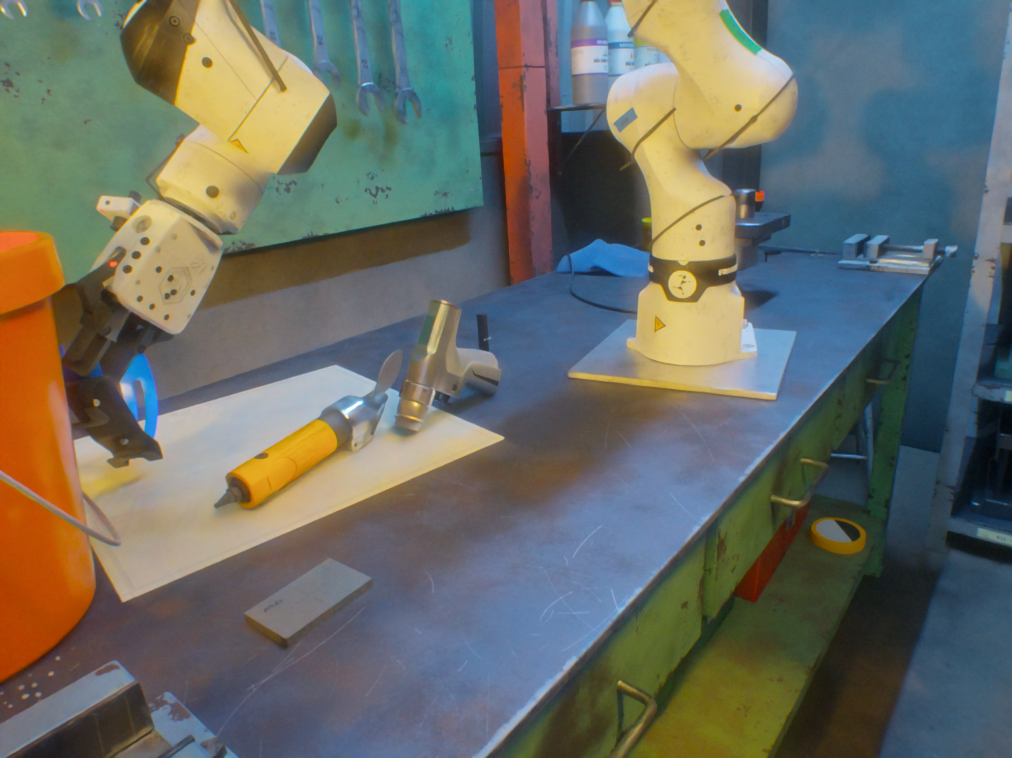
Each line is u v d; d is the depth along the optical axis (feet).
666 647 2.125
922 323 7.700
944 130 7.007
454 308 2.602
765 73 2.530
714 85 2.577
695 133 2.764
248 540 1.941
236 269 3.615
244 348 3.732
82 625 1.619
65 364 2.001
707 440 2.402
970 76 6.724
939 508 6.092
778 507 2.885
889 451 5.552
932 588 5.739
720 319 3.013
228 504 2.142
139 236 1.995
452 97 4.455
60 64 2.711
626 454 2.335
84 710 1.129
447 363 2.625
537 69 4.793
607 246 5.297
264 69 1.865
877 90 7.275
